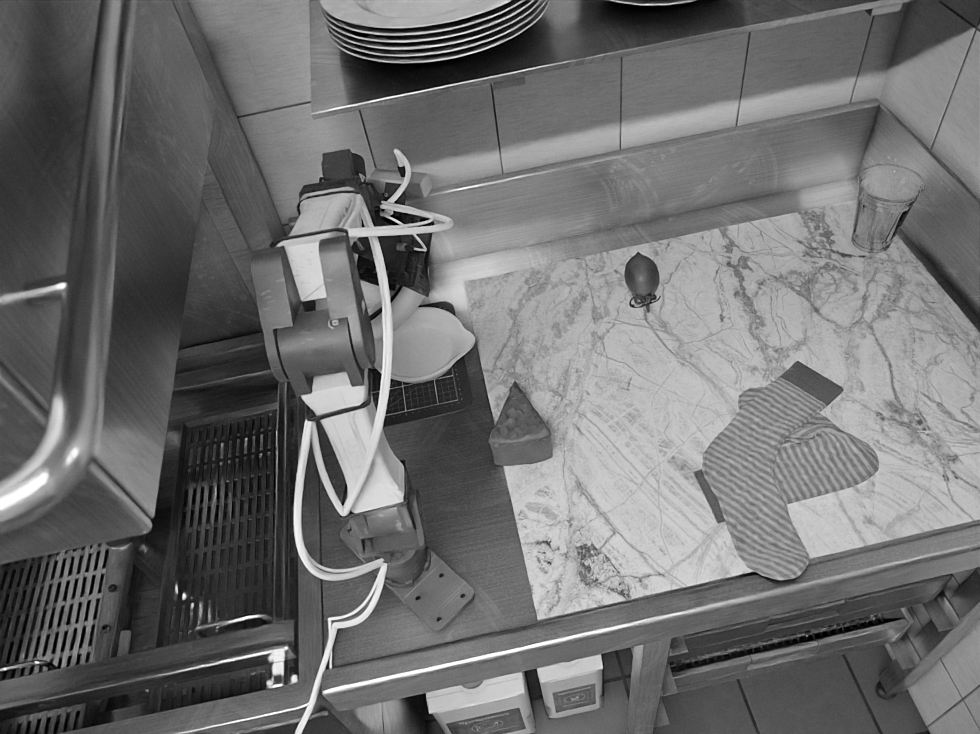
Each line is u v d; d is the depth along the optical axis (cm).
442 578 92.2
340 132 112.1
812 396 103.3
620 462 101.1
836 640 134.0
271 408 132.0
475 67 79.6
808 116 122.7
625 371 111.3
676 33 79.3
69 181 51.5
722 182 129.6
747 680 163.0
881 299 114.4
